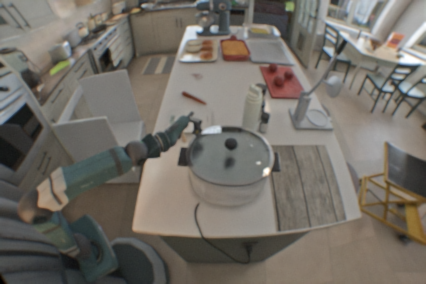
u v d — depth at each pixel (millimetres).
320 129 984
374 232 1361
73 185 410
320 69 3230
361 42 2657
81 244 575
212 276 1277
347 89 2870
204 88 1208
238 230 674
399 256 1209
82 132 1253
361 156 1972
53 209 388
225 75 1304
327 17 3270
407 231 1334
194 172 621
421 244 1180
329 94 882
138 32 3060
